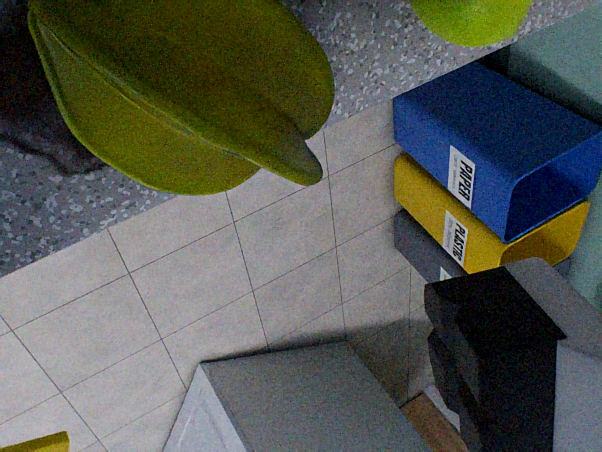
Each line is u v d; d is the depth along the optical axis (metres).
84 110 0.197
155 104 0.175
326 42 0.290
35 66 0.227
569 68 1.493
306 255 1.866
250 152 0.199
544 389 0.064
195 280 1.678
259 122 0.212
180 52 0.192
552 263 1.703
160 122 0.207
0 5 0.210
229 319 1.856
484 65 1.762
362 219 1.905
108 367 1.703
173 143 0.216
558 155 1.363
